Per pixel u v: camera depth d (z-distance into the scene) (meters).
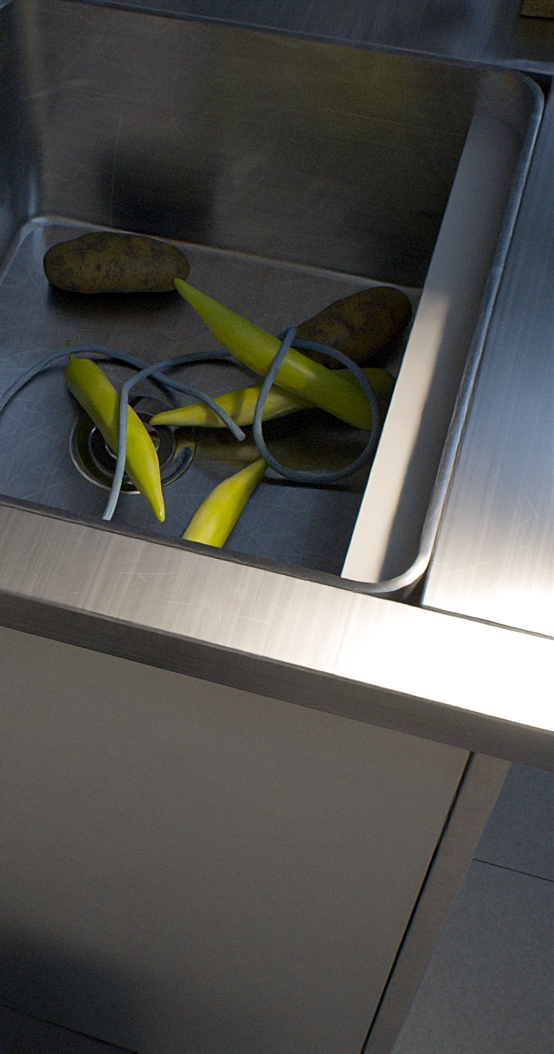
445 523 0.777
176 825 0.933
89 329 1.115
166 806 0.918
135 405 1.071
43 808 0.977
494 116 0.988
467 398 0.820
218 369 1.086
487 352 0.837
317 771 0.826
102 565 0.776
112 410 1.017
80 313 1.124
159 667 0.778
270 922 0.996
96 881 1.038
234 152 1.078
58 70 1.075
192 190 1.116
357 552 0.812
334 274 1.128
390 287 1.083
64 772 0.927
